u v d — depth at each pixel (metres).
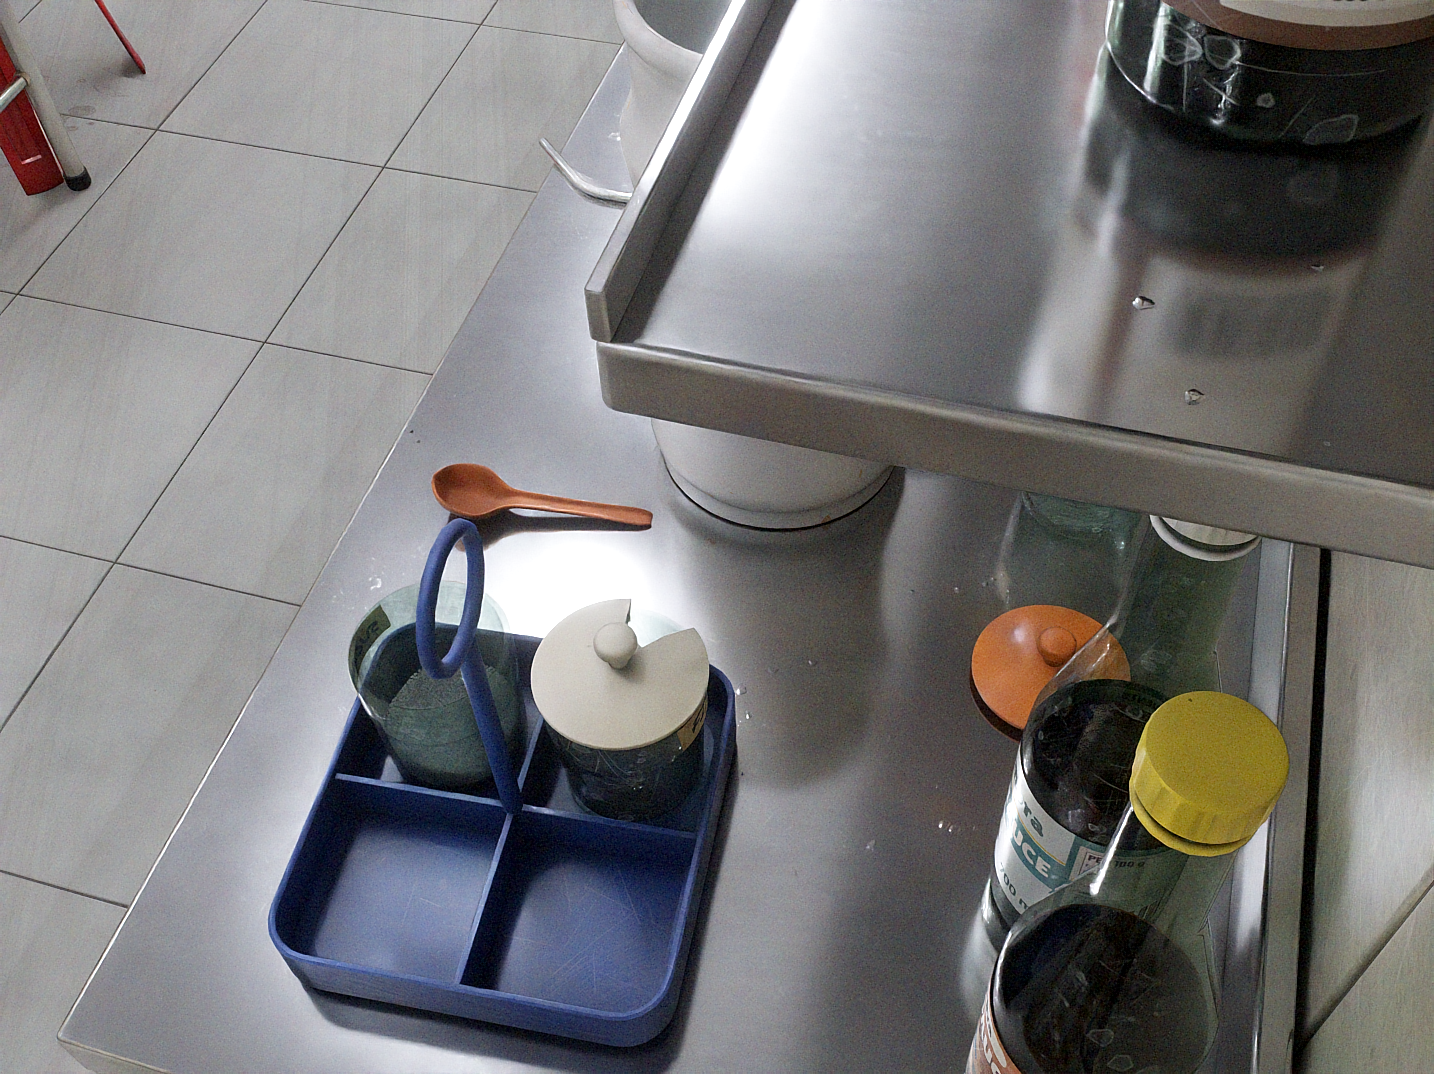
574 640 0.579
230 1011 0.582
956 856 0.612
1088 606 0.688
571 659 0.573
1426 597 0.474
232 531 1.842
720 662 0.676
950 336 0.248
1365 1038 0.440
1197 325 0.247
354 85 2.423
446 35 2.503
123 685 1.704
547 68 2.433
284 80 2.439
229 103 2.405
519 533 0.727
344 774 0.610
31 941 1.512
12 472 1.918
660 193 0.259
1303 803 0.555
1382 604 0.528
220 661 1.720
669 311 0.254
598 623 0.583
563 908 0.597
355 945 0.591
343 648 0.688
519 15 2.535
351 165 2.291
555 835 0.609
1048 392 0.239
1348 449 0.229
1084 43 0.299
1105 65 0.294
